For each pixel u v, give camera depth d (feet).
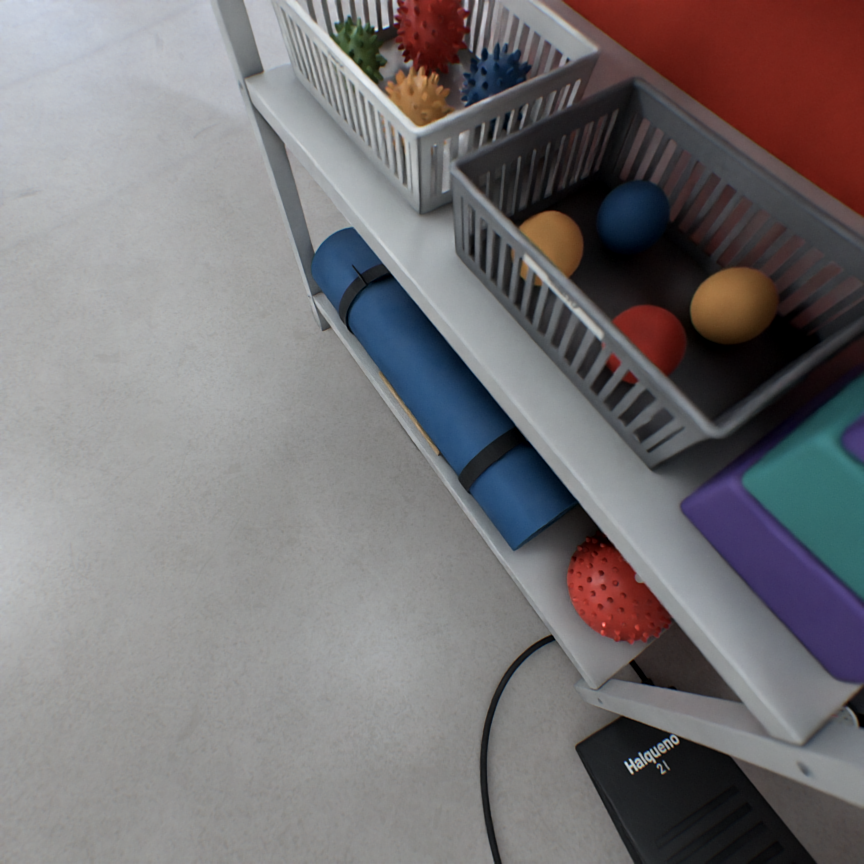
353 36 1.725
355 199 1.689
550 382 1.403
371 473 3.070
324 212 3.987
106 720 2.494
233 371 3.352
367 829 2.331
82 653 2.617
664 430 1.140
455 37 1.799
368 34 1.751
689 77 2.017
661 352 1.219
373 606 2.744
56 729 2.478
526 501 2.156
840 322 1.325
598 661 2.294
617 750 2.385
